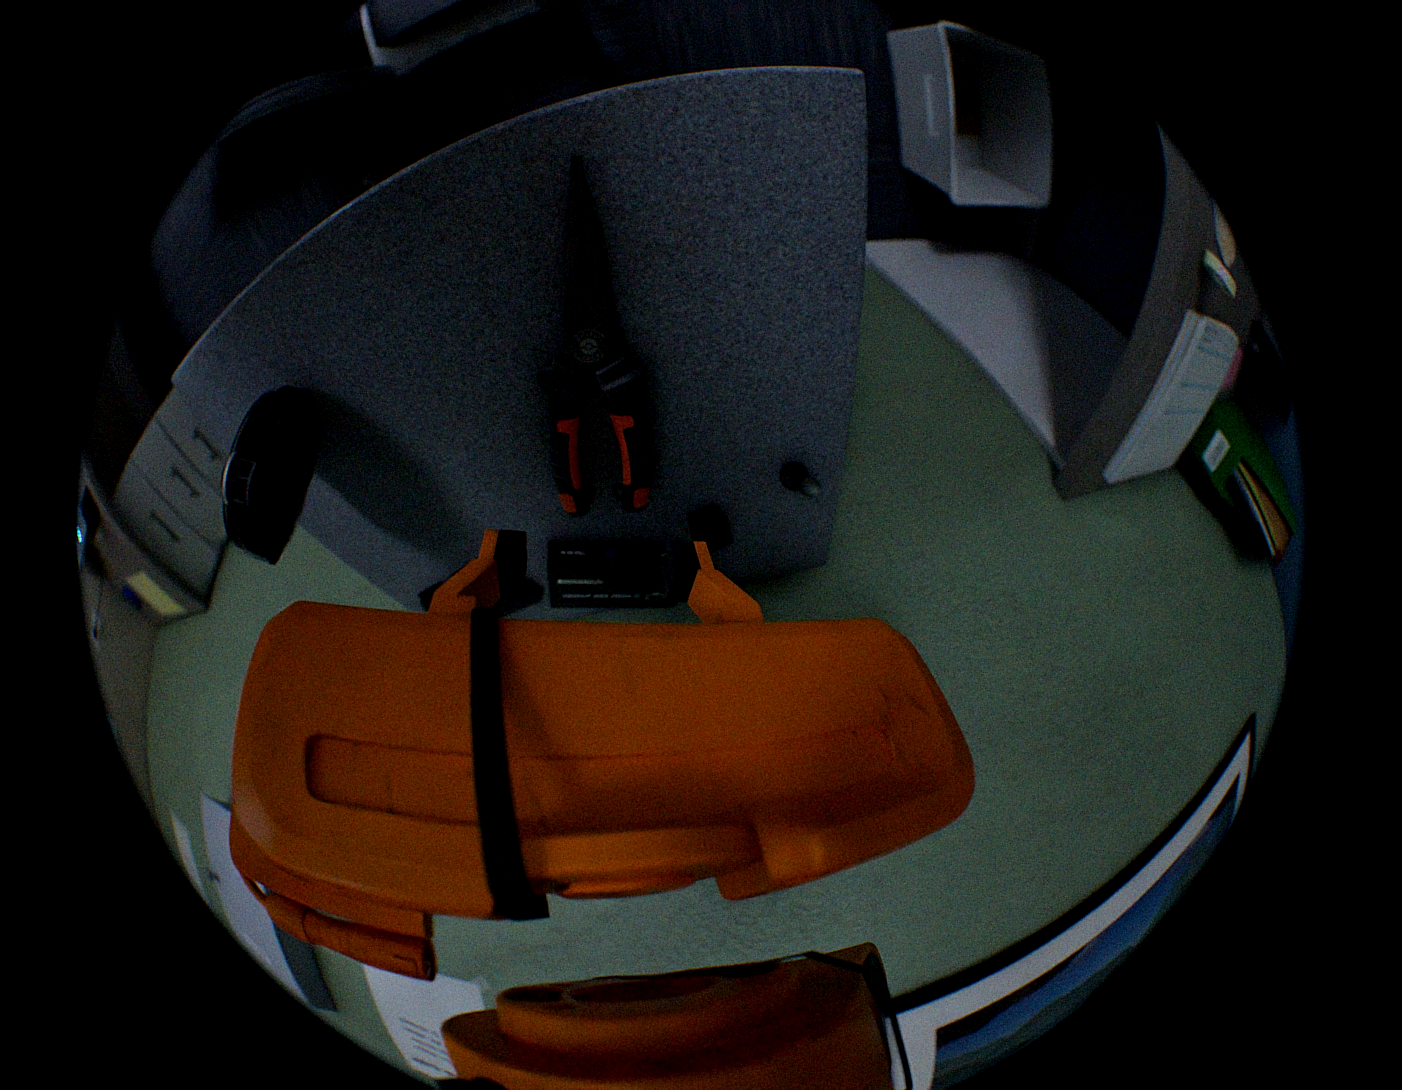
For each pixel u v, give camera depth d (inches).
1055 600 16.21
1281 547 6.86
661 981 2.63
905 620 17.48
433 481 11.76
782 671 4.45
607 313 8.23
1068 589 16.30
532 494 12.97
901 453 22.70
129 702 15.78
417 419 9.91
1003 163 26.88
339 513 11.94
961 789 3.27
